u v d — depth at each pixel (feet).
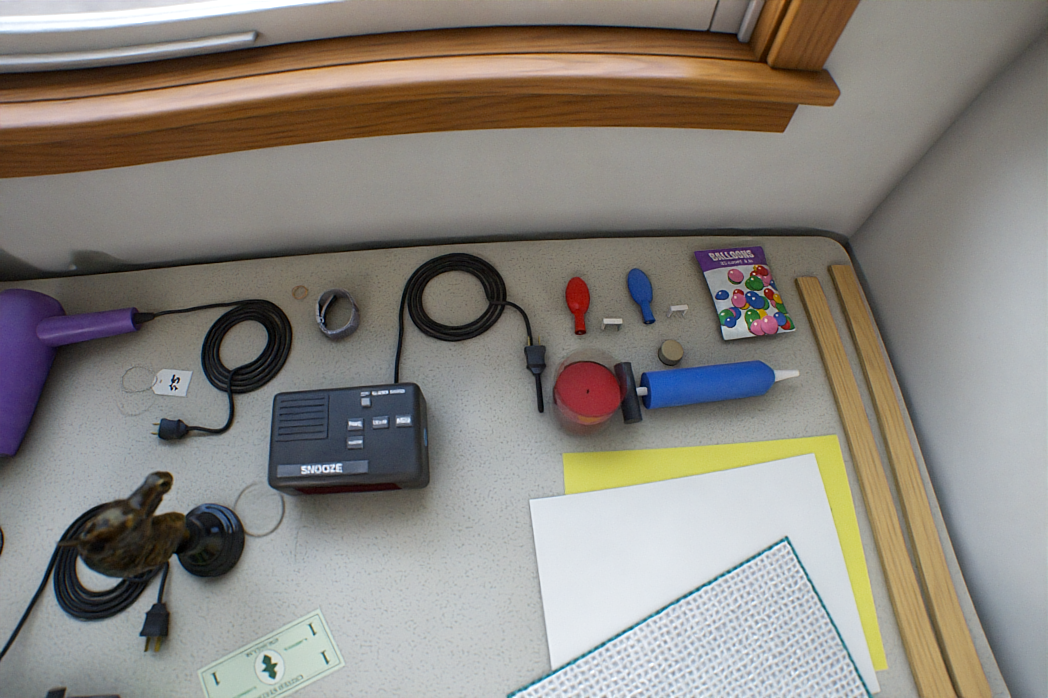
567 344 2.067
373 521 1.736
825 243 2.357
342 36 1.526
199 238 2.149
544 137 1.840
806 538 1.724
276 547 1.673
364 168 1.899
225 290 2.139
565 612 1.610
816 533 1.732
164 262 2.275
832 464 1.859
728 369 1.892
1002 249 1.634
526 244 2.281
